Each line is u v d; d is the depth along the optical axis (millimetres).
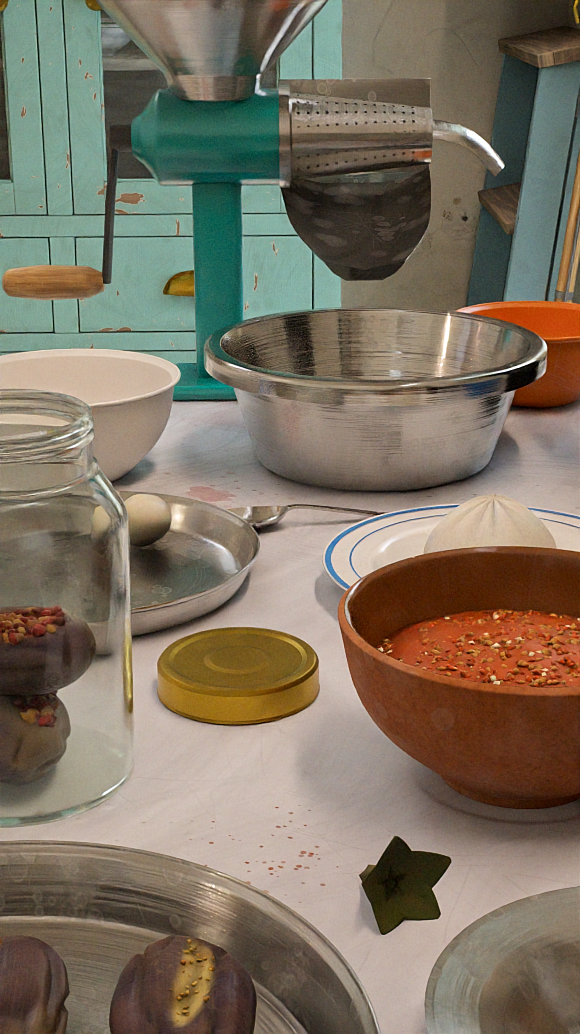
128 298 2594
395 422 1032
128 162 2530
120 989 520
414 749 649
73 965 565
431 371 1207
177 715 757
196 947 543
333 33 2461
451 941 536
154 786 693
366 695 659
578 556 743
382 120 1239
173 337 2616
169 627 850
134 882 585
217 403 1285
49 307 2598
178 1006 509
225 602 881
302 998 535
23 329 2609
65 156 2518
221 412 1259
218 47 1183
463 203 2977
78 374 1164
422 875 601
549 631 703
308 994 532
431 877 600
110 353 1159
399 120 1241
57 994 520
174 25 1167
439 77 2901
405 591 735
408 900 600
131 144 1255
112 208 1275
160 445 1176
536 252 2561
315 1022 526
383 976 563
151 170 1253
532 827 658
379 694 647
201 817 668
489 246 2958
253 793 686
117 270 2579
